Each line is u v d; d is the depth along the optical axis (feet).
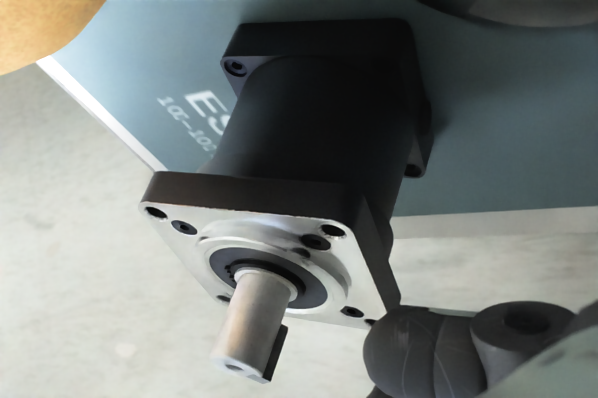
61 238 2.277
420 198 0.821
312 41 0.613
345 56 0.592
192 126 0.841
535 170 0.713
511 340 0.296
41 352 1.995
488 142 0.698
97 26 0.733
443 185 0.784
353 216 0.503
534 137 0.671
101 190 2.304
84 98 0.874
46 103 2.941
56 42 0.483
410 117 0.631
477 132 0.690
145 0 0.676
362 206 0.514
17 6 0.417
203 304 1.733
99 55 0.776
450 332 0.316
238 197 0.536
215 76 0.744
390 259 1.490
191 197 0.552
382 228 0.570
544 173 0.712
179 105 0.811
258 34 0.642
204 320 1.700
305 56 0.606
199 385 1.593
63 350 1.943
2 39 0.442
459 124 0.688
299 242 0.540
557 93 0.614
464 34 0.589
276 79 0.605
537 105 0.634
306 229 0.519
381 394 0.375
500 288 1.311
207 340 1.657
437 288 1.386
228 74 0.662
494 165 0.726
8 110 3.130
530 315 0.310
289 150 0.559
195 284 1.791
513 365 0.292
